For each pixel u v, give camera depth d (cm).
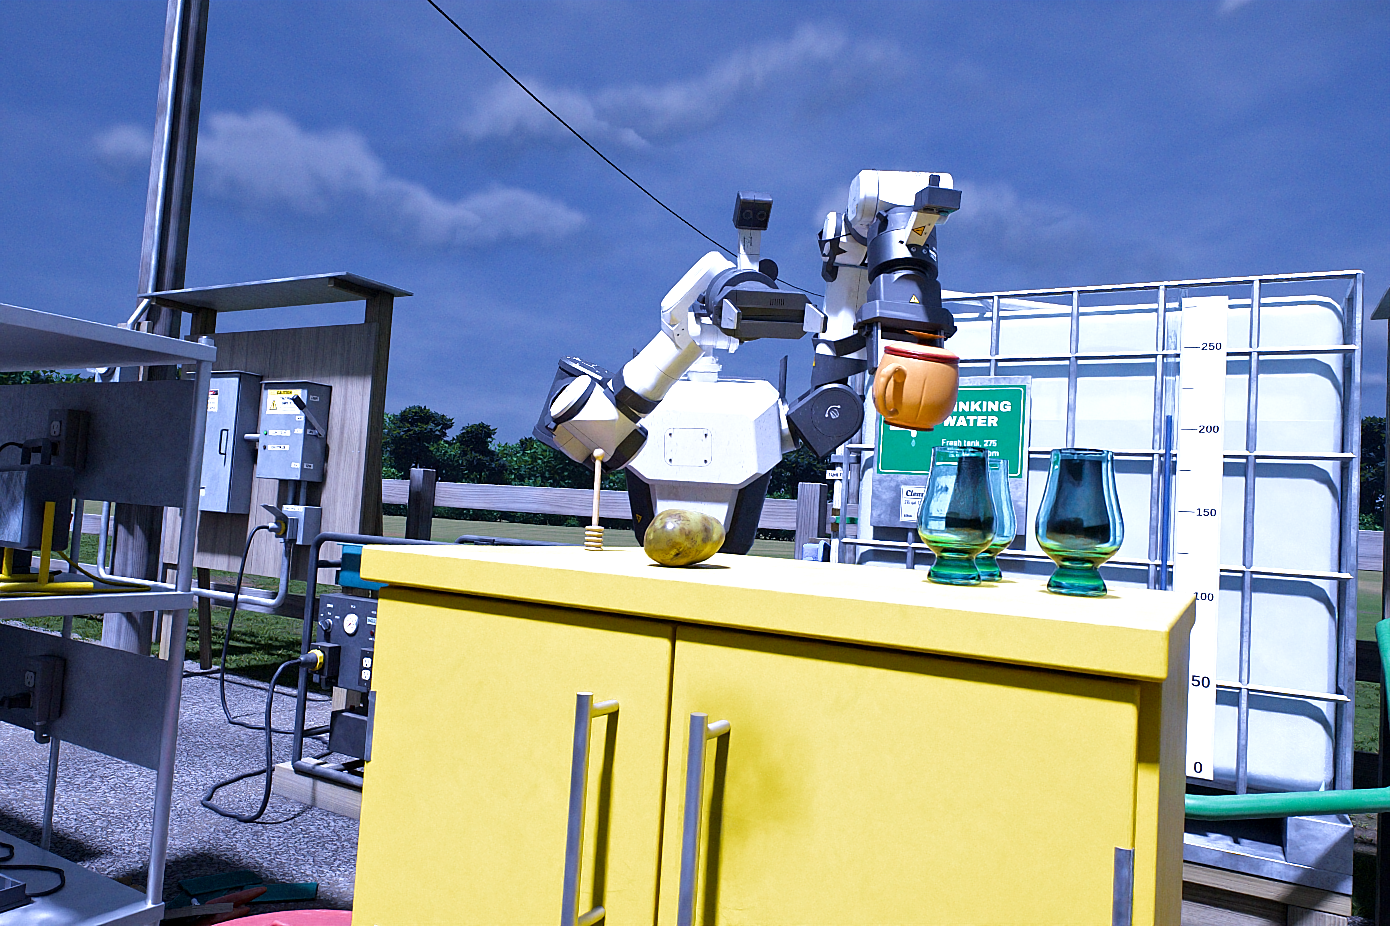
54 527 153.9
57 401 199.0
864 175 122.2
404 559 80.6
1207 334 184.9
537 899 72.1
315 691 496.0
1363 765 304.1
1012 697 56.2
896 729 59.5
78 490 192.1
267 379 477.6
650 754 68.2
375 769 81.7
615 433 130.7
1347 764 168.8
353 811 305.6
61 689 188.8
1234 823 194.5
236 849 272.7
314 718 437.7
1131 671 52.3
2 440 209.1
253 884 249.3
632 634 69.8
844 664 61.6
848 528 397.0
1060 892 54.1
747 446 149.2
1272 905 174.8
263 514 470.5
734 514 153.1
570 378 155.7
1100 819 53.4
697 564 85.8
